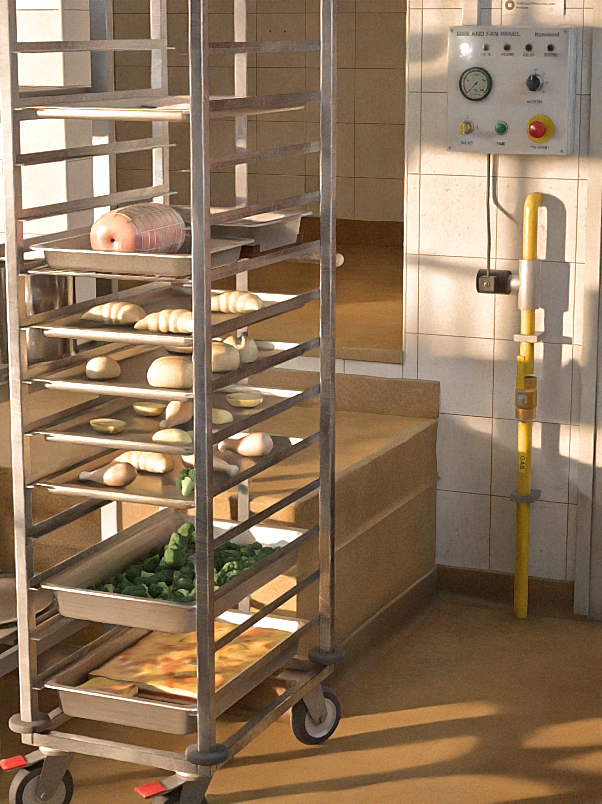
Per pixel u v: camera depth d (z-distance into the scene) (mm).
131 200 3450
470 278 4459
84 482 3296
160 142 3573
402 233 6688
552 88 4211
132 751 3226
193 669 3418
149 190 3547
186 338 3041
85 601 3243
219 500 3829
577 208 4319
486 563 4585
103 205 3353
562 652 4260
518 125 4261
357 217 6753
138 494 3142
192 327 3139
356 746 3708
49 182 4886
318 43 3408
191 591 3374
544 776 3561
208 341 3020
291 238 3429
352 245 6737
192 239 2984
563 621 4480
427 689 4025
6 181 3106
